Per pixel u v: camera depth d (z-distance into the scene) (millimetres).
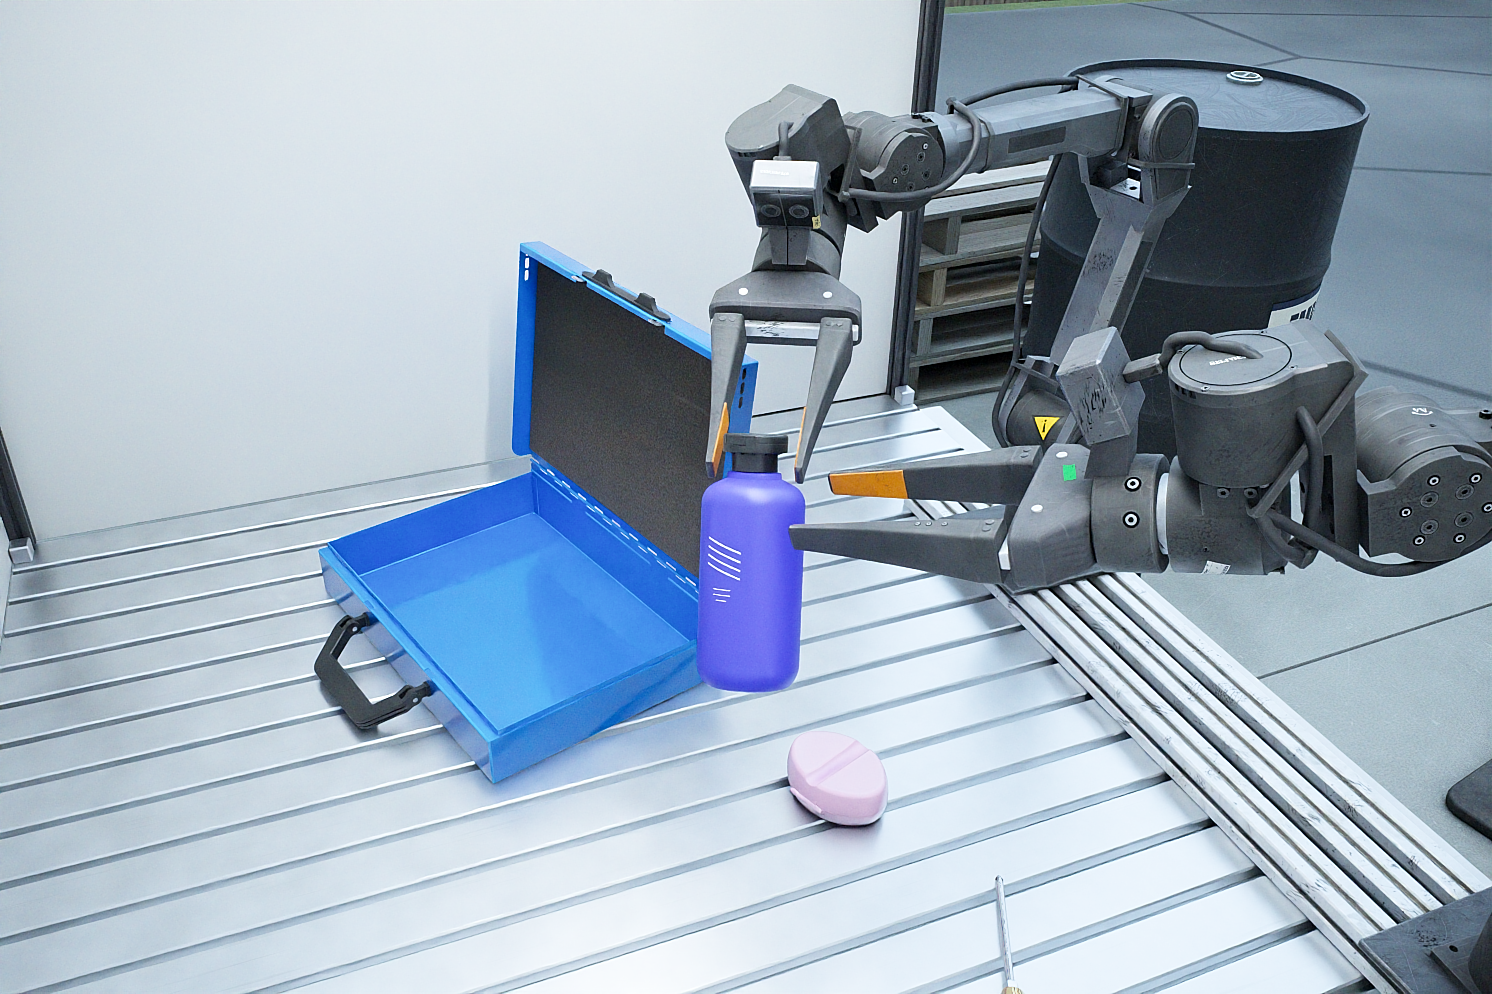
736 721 1061
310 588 1209
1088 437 611
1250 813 940
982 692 1100
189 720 1046
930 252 3043
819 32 1326
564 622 1171
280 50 1136
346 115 1185
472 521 1287
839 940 871
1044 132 964
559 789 990
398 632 1081
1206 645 1114
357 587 1136
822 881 916
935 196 3099
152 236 1171
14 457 1220
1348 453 574
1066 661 1124
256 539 1279
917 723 1064
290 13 1124
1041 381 1189
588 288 1139
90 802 964
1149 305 2431
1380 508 576
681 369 1053
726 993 832
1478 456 572
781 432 1502
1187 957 864
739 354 817
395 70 1182
